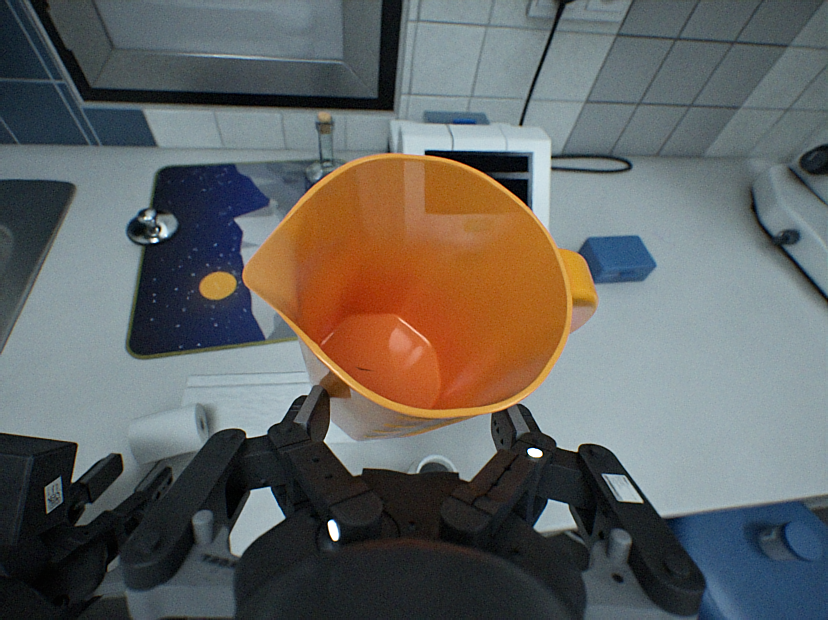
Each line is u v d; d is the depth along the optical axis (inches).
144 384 17.68
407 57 23.70
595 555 4.32
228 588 3.81
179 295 20.22
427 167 7.66
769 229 27.22
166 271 20.94
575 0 21.90
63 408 16.78
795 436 19.47
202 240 22.32
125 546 3.86
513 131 20.66
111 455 13.87
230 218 23.43
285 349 19.30
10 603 8.76
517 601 2.52
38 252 20.77
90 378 17.59
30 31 20.57
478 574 2.59
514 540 4.14
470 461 17.26
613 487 4.91
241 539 14.86
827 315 24.13
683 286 24.25
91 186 23.89
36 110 23.63
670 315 22.89
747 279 25.14
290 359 19.04
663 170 30.81
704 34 24.66
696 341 22.05
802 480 18.28
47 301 19.43
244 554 3.94
